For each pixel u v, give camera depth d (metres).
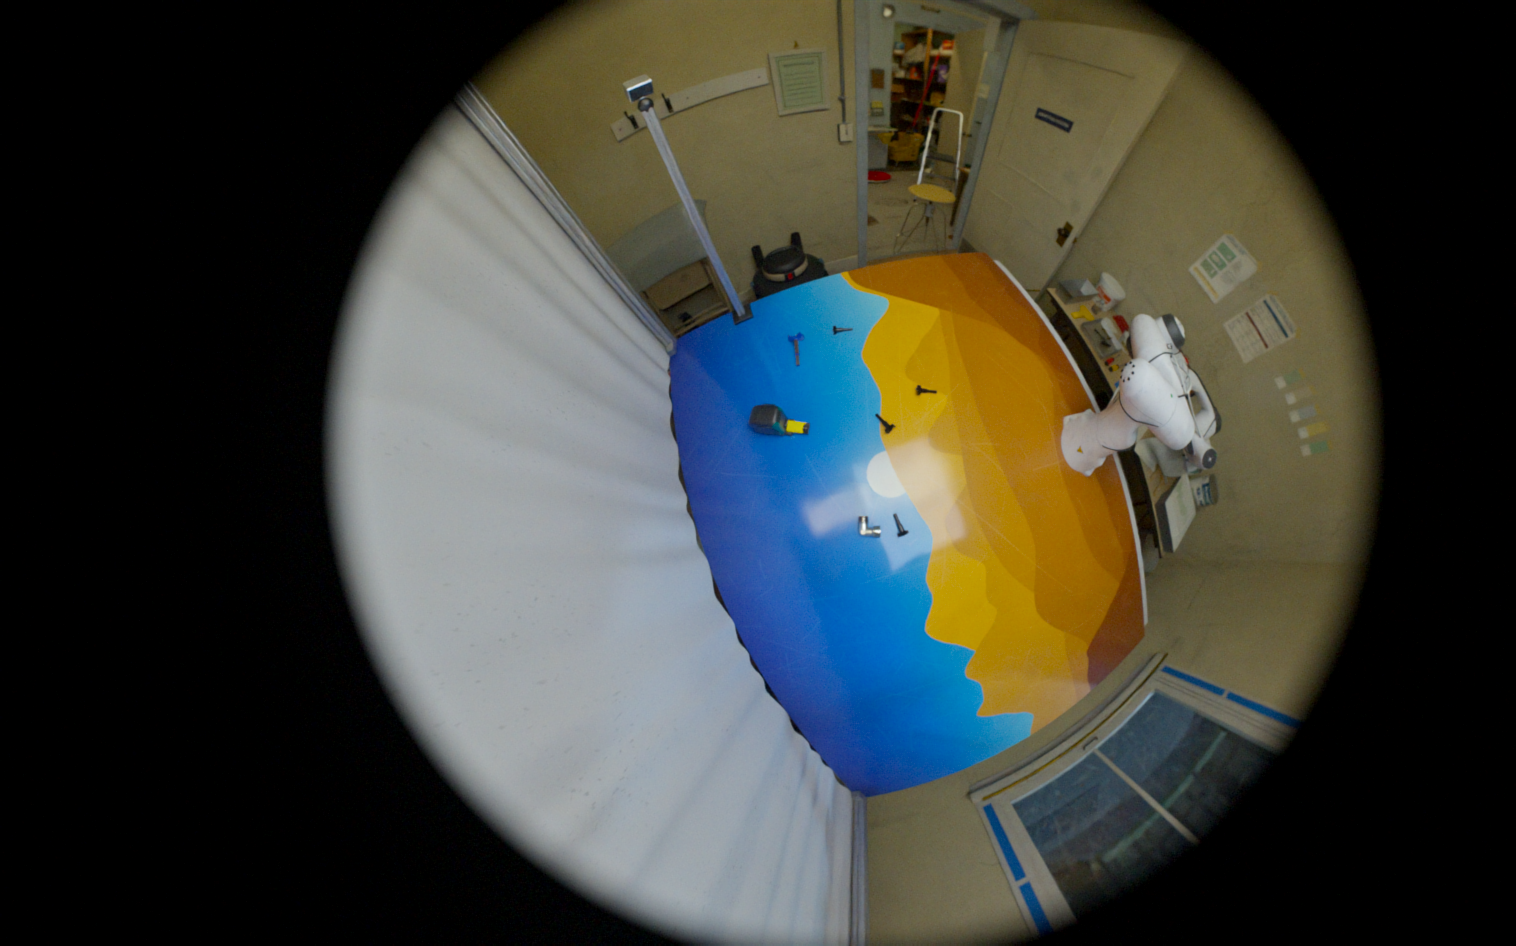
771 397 0.689
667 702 0.216
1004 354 0.715
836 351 0.718
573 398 0.290
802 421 0.671
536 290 0.182
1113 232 0.732
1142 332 0.360
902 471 0.638
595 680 0.136
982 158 1.058
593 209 0.572
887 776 0.382
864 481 0.634
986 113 0.708
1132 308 0.894
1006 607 0.542
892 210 2.256
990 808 0.271
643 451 0.500
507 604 0.083
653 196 0.736
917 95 1.830
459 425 0.076
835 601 0.565
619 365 0.453
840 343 0.725
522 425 0.175
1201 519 0.666
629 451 0.450
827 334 0.733
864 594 0.568
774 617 0.553
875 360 0.709
